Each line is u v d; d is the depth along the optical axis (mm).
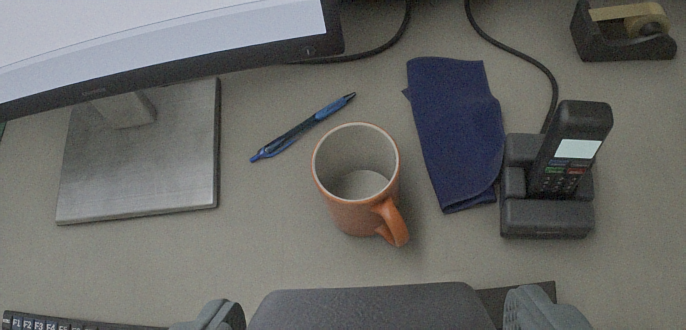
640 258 480
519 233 492
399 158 461
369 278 513
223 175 584
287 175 574
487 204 532
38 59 464
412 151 569
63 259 559
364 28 655
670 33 603
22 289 547
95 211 568
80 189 585
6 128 666
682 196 501
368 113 597
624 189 517
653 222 494
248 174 581
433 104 572
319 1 451
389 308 66
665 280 464
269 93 627
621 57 583
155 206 562
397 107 597
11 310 535
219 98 633
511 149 489
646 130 544
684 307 446
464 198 517
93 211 569
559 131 386
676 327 439
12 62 460
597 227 503
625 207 507
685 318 441
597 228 502
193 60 497
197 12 447
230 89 637
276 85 631
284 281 521
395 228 450
